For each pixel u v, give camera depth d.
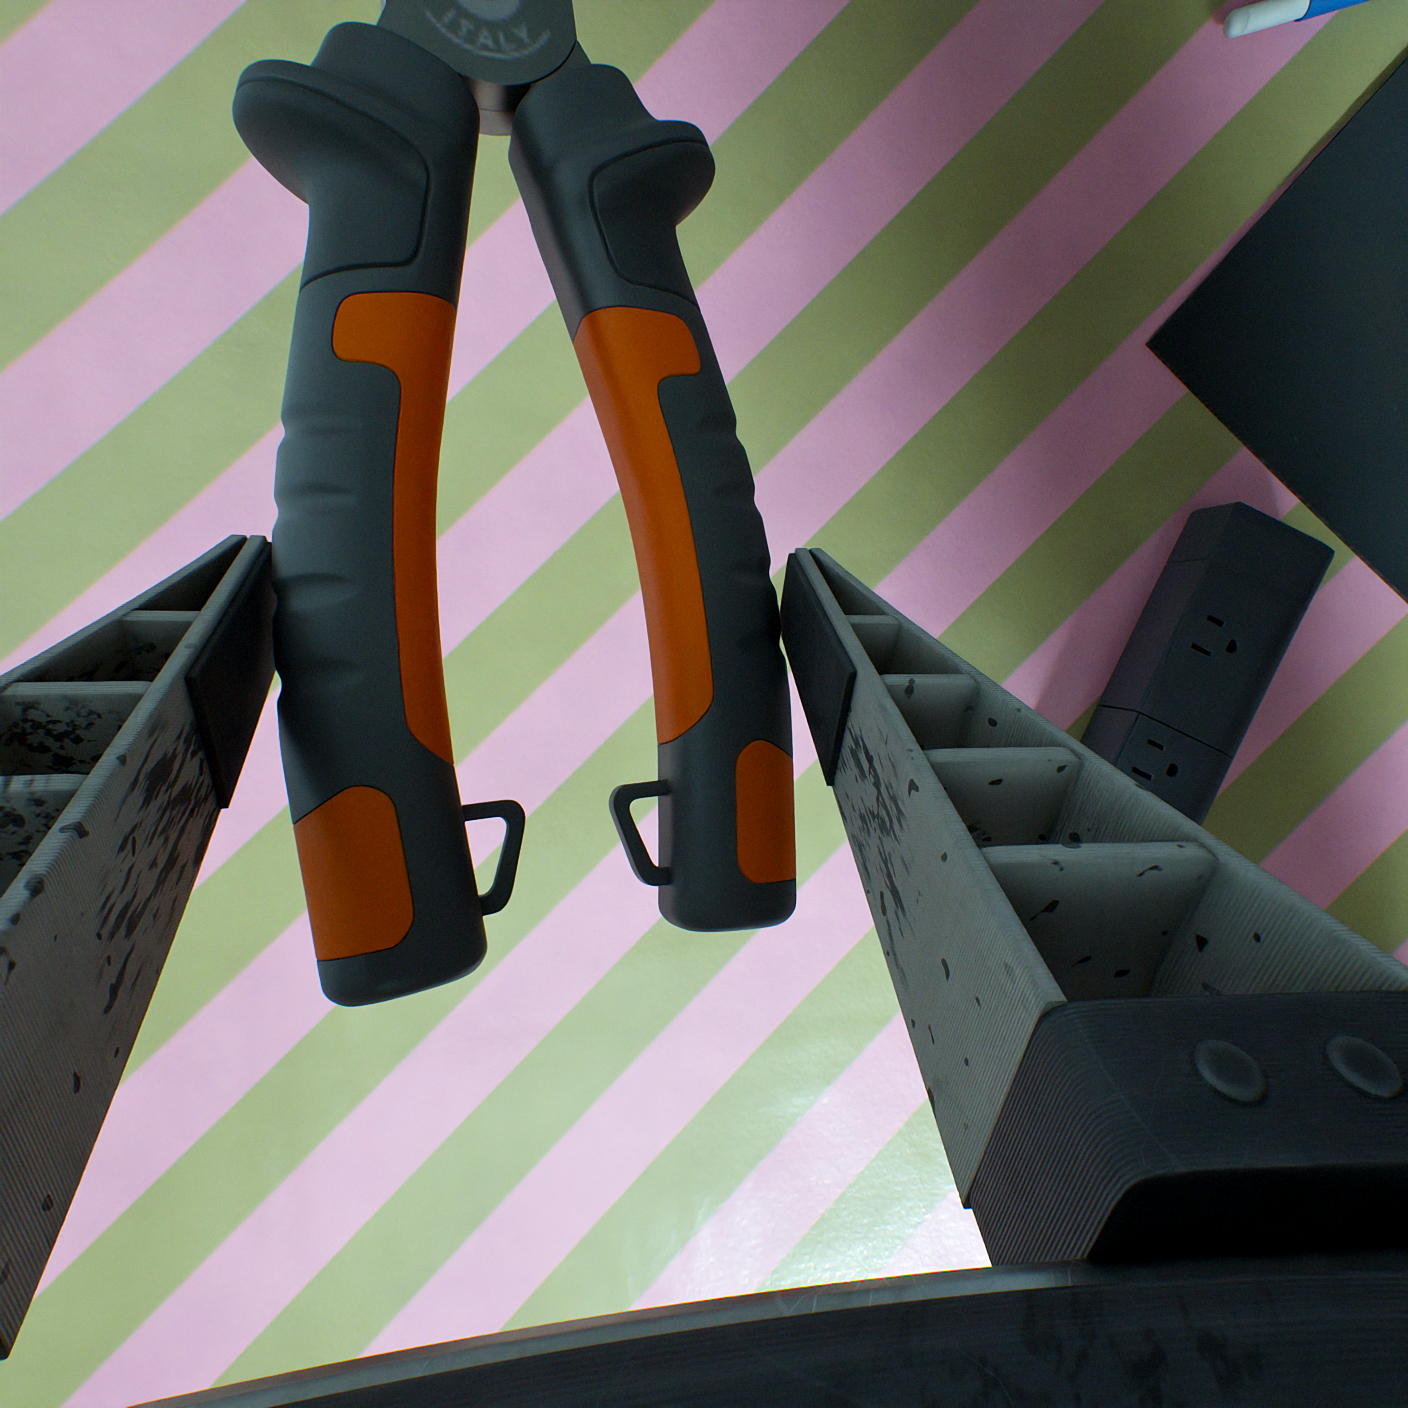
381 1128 0.395
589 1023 0.403
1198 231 0.420
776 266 0.398
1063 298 0.414
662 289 0.140
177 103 0.368
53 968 0.077
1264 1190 0.066
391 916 0.117
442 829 0.121
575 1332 0.061
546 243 0.143
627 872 0.402
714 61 0.391
